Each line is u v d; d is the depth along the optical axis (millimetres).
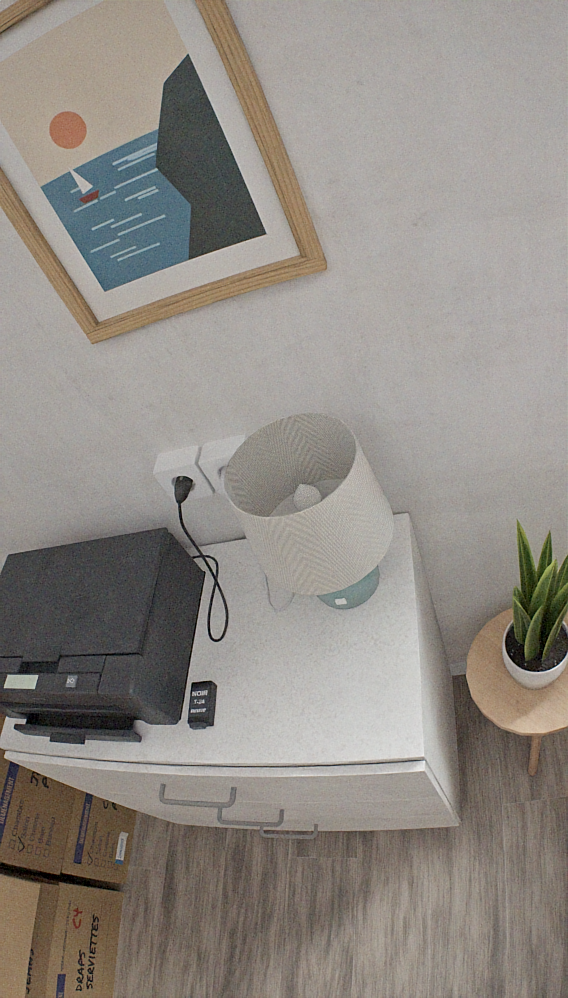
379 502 723
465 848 1205
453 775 1148
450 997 953
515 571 1108
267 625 905
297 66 451
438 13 393
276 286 657
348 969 1082
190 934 1249
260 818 1149
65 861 1206
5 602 942
